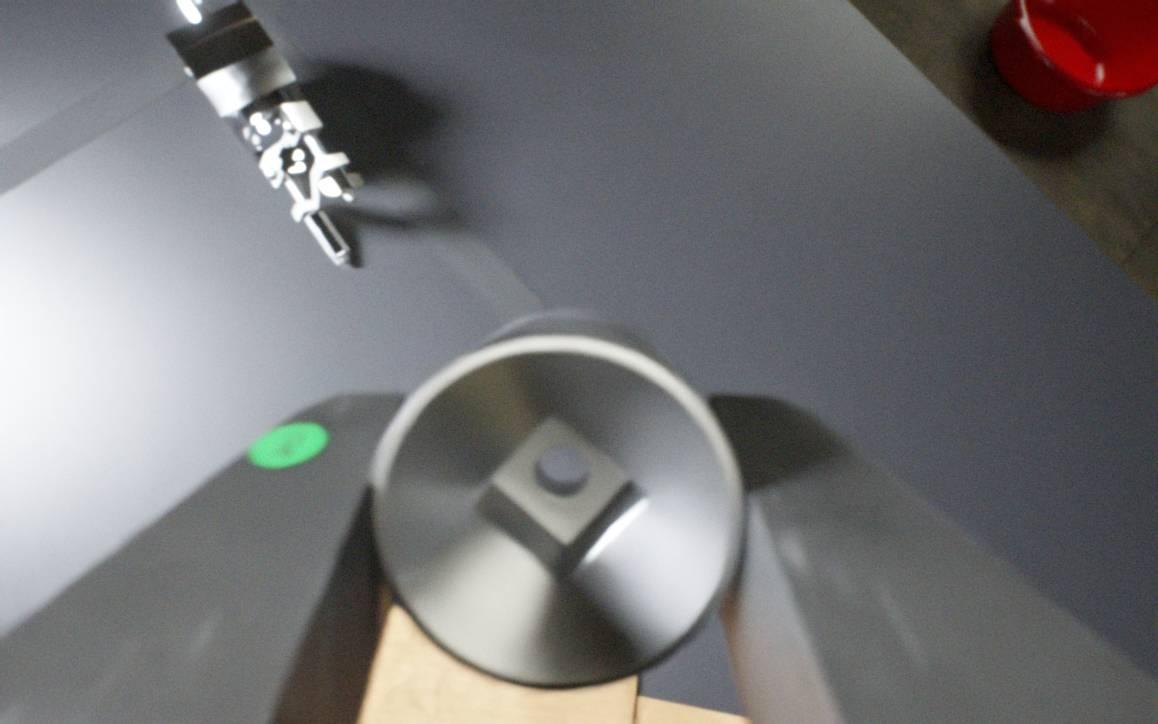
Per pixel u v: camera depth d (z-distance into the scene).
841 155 0.450
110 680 0.056
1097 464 0.428
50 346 0.356
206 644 0.059
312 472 0.081
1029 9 1.553
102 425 0.351
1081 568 0.411
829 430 0.092
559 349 0.077
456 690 0.346
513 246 0.404
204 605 0.063
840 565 0.069
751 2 0.467
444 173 0.408
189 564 0.068
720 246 0.423
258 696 0.055
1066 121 1.502
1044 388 0.434
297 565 0.068
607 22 0.447
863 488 0.081
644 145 0.431
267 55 0.333
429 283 0.392
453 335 0.387
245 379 0.366
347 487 0.079
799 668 0.062
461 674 0.347
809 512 0.077
